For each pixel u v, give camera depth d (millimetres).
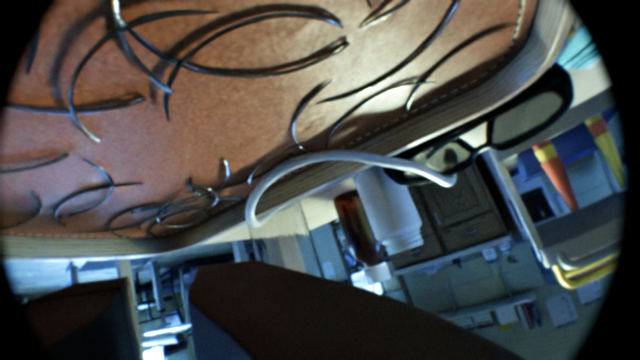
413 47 102
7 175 90
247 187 185
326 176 184
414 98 140
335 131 148
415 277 2797
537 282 2137
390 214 257
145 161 118
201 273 58
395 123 162
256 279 52
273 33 78
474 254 2459
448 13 89
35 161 91
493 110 194
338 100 120
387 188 263
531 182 1937
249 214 187
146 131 100
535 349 2076
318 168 188
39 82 63
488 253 2254
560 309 1998
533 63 120
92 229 168
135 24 59
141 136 102
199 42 73
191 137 113
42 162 93
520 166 1004
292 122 127
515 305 2225
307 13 74
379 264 317
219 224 222
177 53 74
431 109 159
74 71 66
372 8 79
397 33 92
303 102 115
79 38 58
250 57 84
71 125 83
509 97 139
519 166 1051
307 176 191
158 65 75
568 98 169
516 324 2201
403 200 260
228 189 178
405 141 163
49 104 72
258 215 207
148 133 101
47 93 68
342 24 82
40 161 92
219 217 223
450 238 2073
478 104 147
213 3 64
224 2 64
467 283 2491
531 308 2143
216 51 78
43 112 71
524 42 118
